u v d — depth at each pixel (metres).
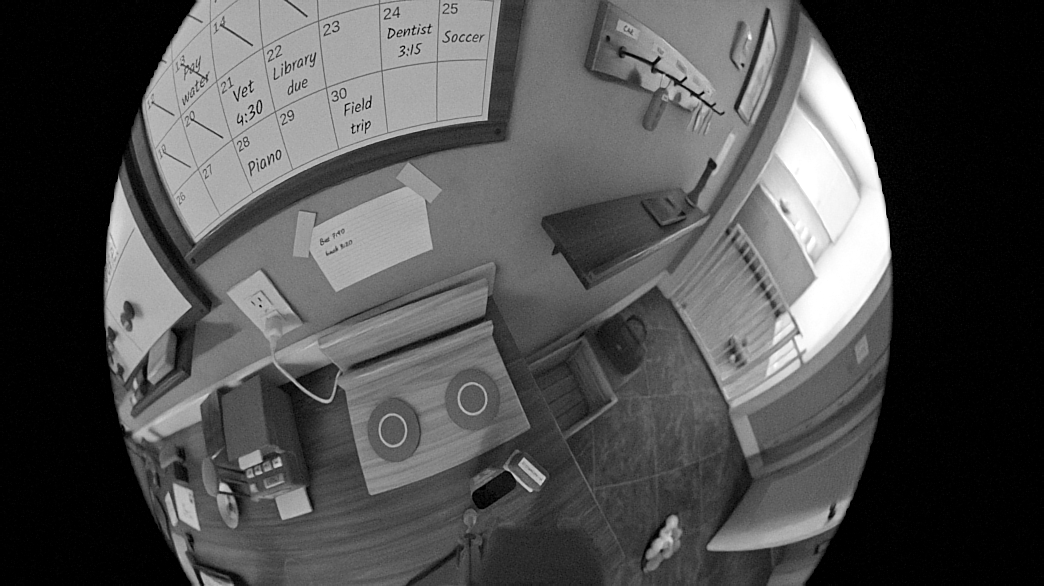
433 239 0.324
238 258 0.163
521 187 0.333
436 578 0.221
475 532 0.094
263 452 0.201
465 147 0.246
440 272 0.381
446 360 0.387
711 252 2.060
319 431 0.305
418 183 0.248
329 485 0.266
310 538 0.207
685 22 0.174
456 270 0.398
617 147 0.357
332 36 0.094
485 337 0.417
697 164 0.564
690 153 0.491
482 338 0.413
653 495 0.905
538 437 0.360
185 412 0.160
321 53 0.099
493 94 0.197
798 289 1.383
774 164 1.539
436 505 0.289
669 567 0.661
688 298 1.416
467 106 0.200
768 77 0.316
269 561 0.142
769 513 0.422
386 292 0.347
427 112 0.186
